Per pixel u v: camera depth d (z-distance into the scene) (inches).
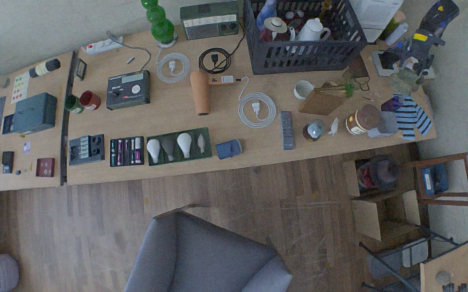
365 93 36.43
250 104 35.69
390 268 42.76
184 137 32.02
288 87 36.38
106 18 34.74
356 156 63.89
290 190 61.85
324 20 38.99
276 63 33.55
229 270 39.62
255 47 29.96
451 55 42.83
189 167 33.60
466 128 42.10
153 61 37.40
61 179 33.28
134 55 37.74
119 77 34.29
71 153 33.00
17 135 34.52
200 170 33.53
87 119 35.16
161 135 33.61
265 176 62.64
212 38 38.37
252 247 42.82
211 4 32.73
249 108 35.55
